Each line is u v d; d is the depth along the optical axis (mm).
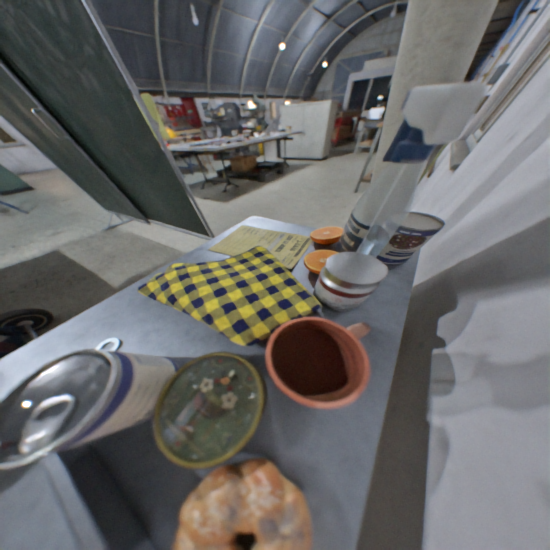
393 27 9895
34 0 540
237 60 7702
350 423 159
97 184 1463
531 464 113
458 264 321
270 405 173
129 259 1576
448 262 359
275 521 109
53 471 121
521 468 116
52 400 114
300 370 188
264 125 9455
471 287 256
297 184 2952
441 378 214
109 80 647
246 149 4861
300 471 140
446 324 260
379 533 176
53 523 127
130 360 143
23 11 584
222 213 2225
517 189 287
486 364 174
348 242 264
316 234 362
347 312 247
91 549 97
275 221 472
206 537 107
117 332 245
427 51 202
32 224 2327
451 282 309
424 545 139
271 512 111
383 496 195
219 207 2384
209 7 5593
